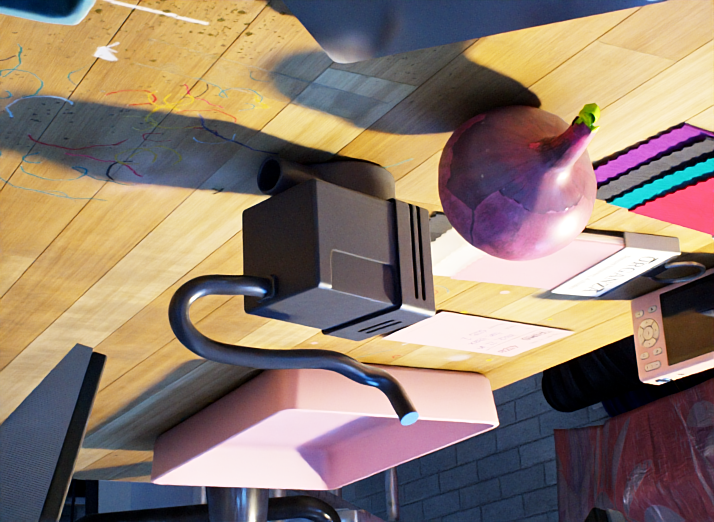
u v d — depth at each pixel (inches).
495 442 151.77
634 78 23.67
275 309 25.51
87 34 21.27
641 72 23.46
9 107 23.62
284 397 39.99
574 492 113.59
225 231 30.05
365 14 19.74
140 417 47.57
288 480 52.97
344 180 26.25
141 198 27.95
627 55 22.82
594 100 24.45
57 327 36.55
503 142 23.19
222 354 24.54
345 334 27.14
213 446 44.48
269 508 65.86
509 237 23.44
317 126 24.97
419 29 20.22
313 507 65.50
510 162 23.04
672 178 27.60
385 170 26.83
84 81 22.80
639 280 34.94
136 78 22.79
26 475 5.19
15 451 5.31
